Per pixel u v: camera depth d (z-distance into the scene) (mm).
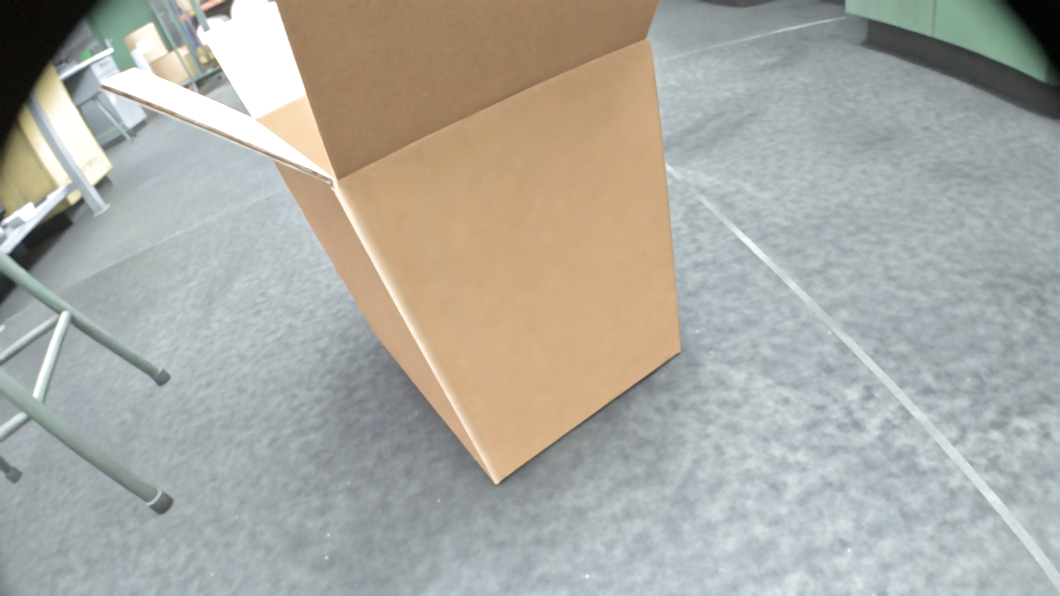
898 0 1012
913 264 633
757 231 758
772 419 528
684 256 757
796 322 613
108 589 581
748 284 681
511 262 419
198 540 602
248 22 560
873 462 468
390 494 582
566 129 386
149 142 3239
